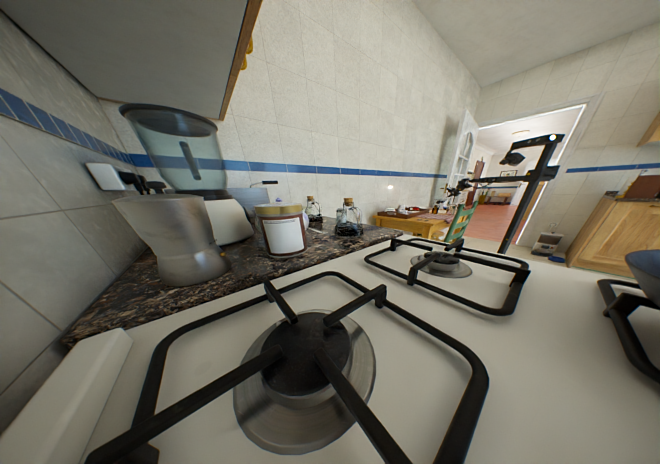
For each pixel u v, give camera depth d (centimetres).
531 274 27.0
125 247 33.8
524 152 588.1
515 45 147.2
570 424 10.2
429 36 128.6
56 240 20.2
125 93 48.9
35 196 19.9
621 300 17.0
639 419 10.3
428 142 175.3
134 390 12.5
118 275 28.4
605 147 160.4
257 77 74.0
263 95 77.4
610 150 159.0
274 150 87.7
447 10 116.2
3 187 17.0
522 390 11.9
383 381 12.7
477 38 139.1
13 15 27.1
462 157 207.0
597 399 11.3
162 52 35.0
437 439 9.7
